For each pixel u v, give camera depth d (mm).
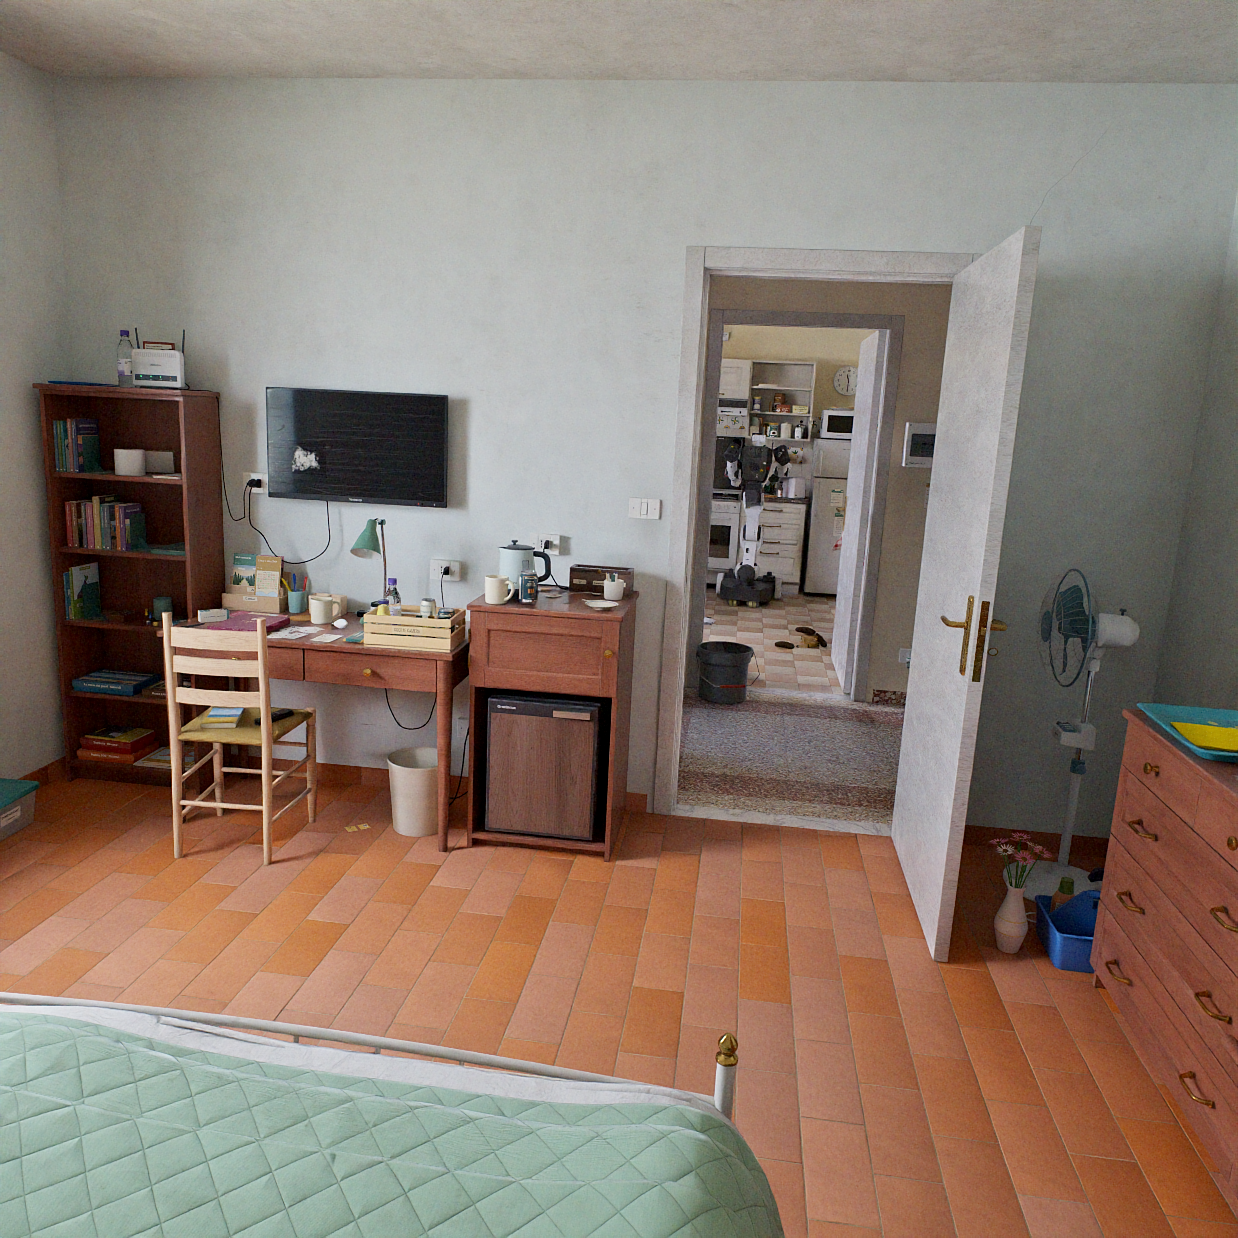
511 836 3575
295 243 3732
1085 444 3494
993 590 2731
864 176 3419
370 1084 1579
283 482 3853
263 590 3903
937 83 3331
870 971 2910
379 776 4119
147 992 2640
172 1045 1638
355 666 3446
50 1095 1483
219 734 3348
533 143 3545
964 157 3364
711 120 3449
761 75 3351
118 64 3558
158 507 3999
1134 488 3500
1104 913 2798
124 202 3790
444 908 3156
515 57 3293
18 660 3781
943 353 5312
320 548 3961
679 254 3552
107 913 3031
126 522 3814
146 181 3762
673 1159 1394
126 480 3749
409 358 3760
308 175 3675
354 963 2823
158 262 3818
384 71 3495
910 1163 2158
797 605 8665
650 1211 1300
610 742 3442
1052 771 3739
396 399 3726
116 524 3817
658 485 3727
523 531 3833
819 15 2835
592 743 3456
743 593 8407
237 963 2795
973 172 3370
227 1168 1378
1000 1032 2645
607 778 3842
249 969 2768
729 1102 1623
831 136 3408
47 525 3884
